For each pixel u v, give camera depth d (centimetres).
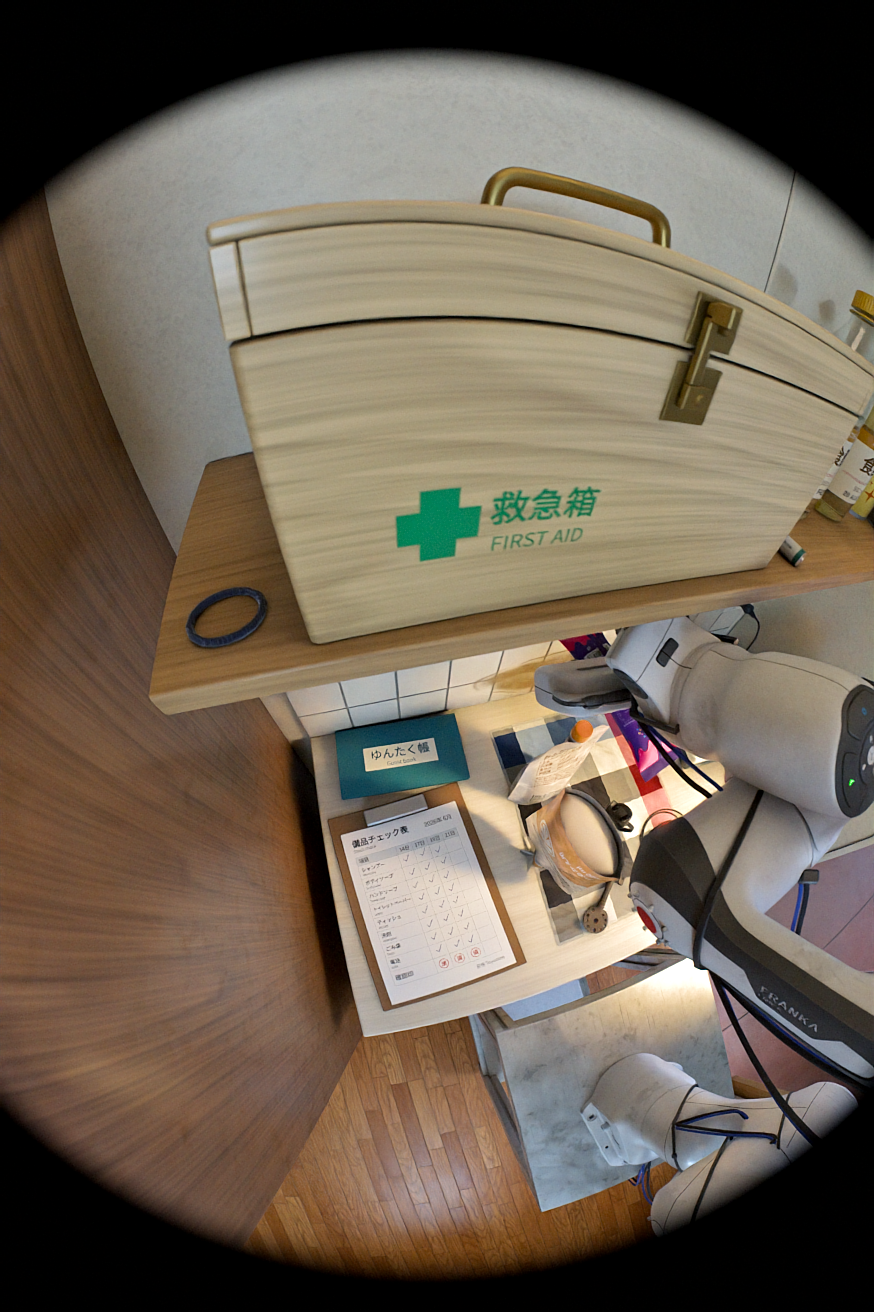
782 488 15.9
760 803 20.3
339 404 9.6
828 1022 8.5
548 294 7.9
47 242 9.1
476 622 18.7
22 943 8.8
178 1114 11.3
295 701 58.7
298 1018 34.2
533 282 7.6
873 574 25.2
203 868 27.4
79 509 18.6
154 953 17.3
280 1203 55.9
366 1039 99.2
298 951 42.9
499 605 18.8
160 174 9.6
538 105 9.5
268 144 10.3
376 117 10.1
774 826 18.8
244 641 17.9
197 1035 17.2
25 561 13.8
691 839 21.0
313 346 8.1
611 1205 53.2
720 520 17.2
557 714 73.1
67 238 10.1
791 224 13.6
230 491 25.1
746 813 20.3
